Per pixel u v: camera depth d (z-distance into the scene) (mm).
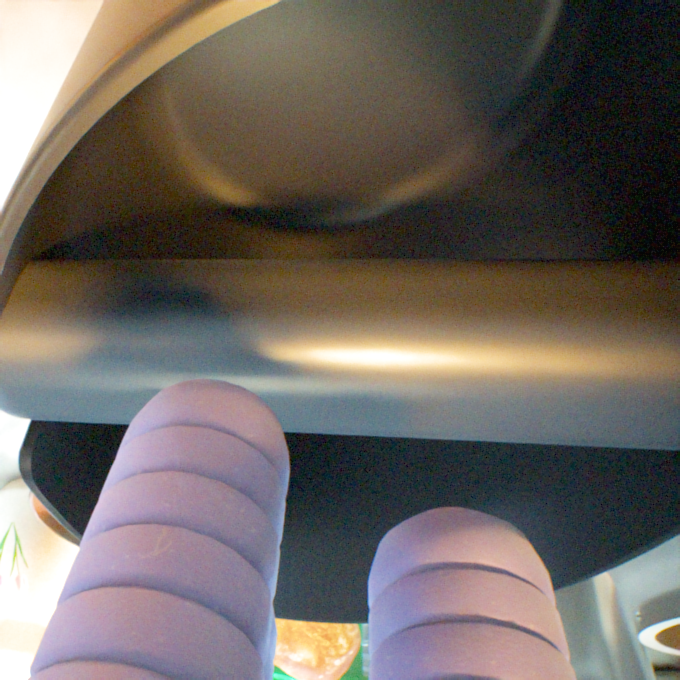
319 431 109
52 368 103
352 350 93
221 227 179
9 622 370
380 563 65
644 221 114
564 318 87
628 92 116
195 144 167
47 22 149
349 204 177
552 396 91
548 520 127
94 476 141
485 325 89
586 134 129
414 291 93
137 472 53
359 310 93
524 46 135
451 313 90
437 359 91
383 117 153
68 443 135
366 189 172
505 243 147
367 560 149
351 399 98
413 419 101
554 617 56
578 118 131
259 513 50
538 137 142
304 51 142
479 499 139
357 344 92
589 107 128
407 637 56
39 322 101
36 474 127
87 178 133
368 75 145
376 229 175
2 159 186
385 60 141
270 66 146
